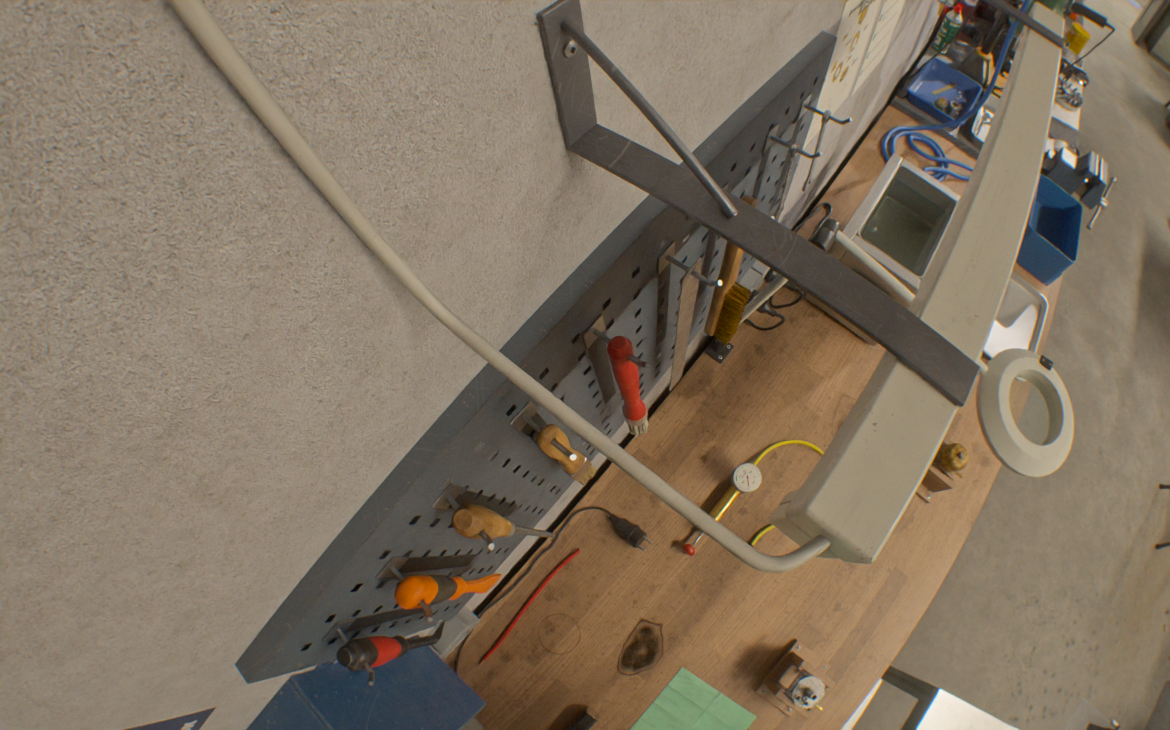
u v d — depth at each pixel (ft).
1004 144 0.743
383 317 0.723
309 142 0.444
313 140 0.446
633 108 0.895
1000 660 4.361
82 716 0.483
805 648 2.461
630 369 1.319
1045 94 0.793
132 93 0.258
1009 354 1.644
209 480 0.585
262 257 0.482
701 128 1.193
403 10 0.420
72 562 0.405
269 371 0.587
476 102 0.596
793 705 2.161
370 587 1.146
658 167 0.767
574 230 1.030
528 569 2.846
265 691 1.109
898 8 2.123
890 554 2.611
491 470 1.344
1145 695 3.454
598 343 1.402
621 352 1.227
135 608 0.543
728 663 2.526
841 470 0.583
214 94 0.324
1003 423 1.531
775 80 1.323
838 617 2.529
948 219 2.501
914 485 0.562
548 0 0.556
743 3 0.922
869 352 3.080
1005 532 4.945
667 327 1.945
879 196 2.569
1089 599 4.322
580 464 1.579
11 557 0.311
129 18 0.216
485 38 0.530
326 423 0.753
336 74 0.415
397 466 1.026
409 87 0.499
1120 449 4.934
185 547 0.597
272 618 0.926
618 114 0.871
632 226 1.172
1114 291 5.799
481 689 2.614
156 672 0.646
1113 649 3.934
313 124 0.433
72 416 0.349
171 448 0.498
